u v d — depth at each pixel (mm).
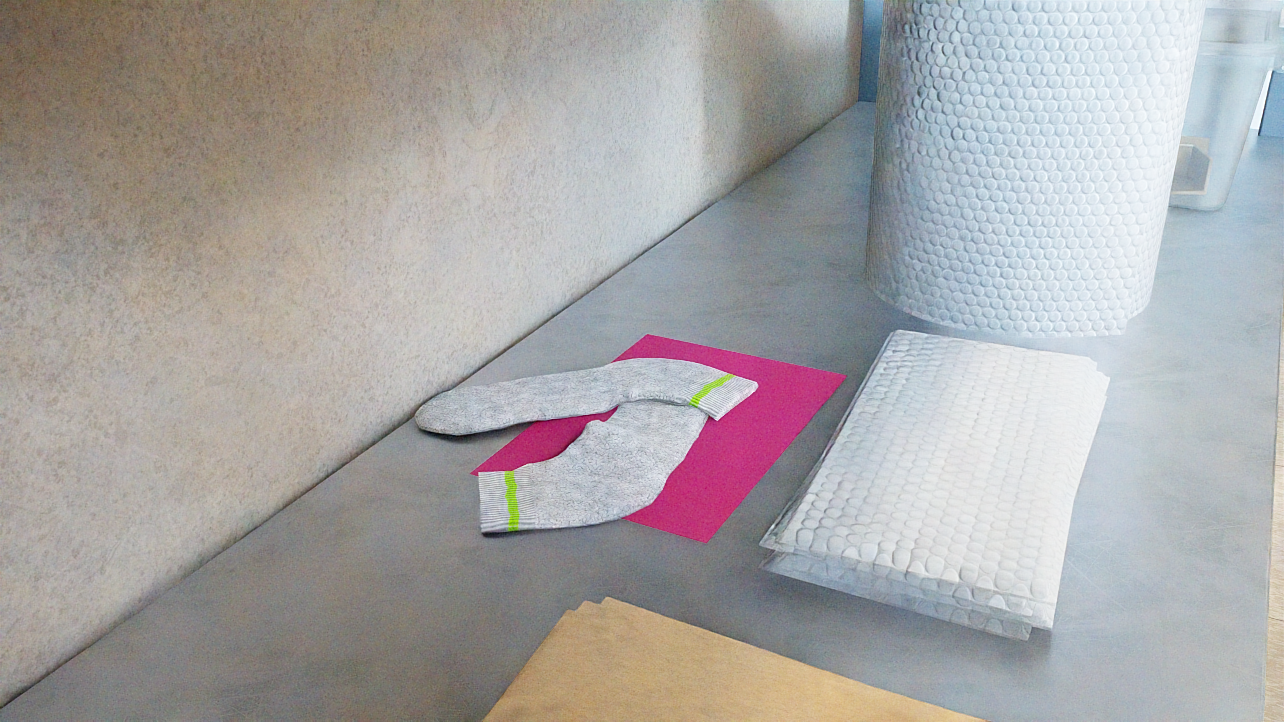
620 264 1185
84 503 648
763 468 769
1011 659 595
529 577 667
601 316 1005
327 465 829
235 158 699
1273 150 1410
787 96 1530
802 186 1328
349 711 572
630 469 753
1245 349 916
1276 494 1267
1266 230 1158
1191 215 1205
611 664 584
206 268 694
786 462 776
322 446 820
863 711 550
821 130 1549
